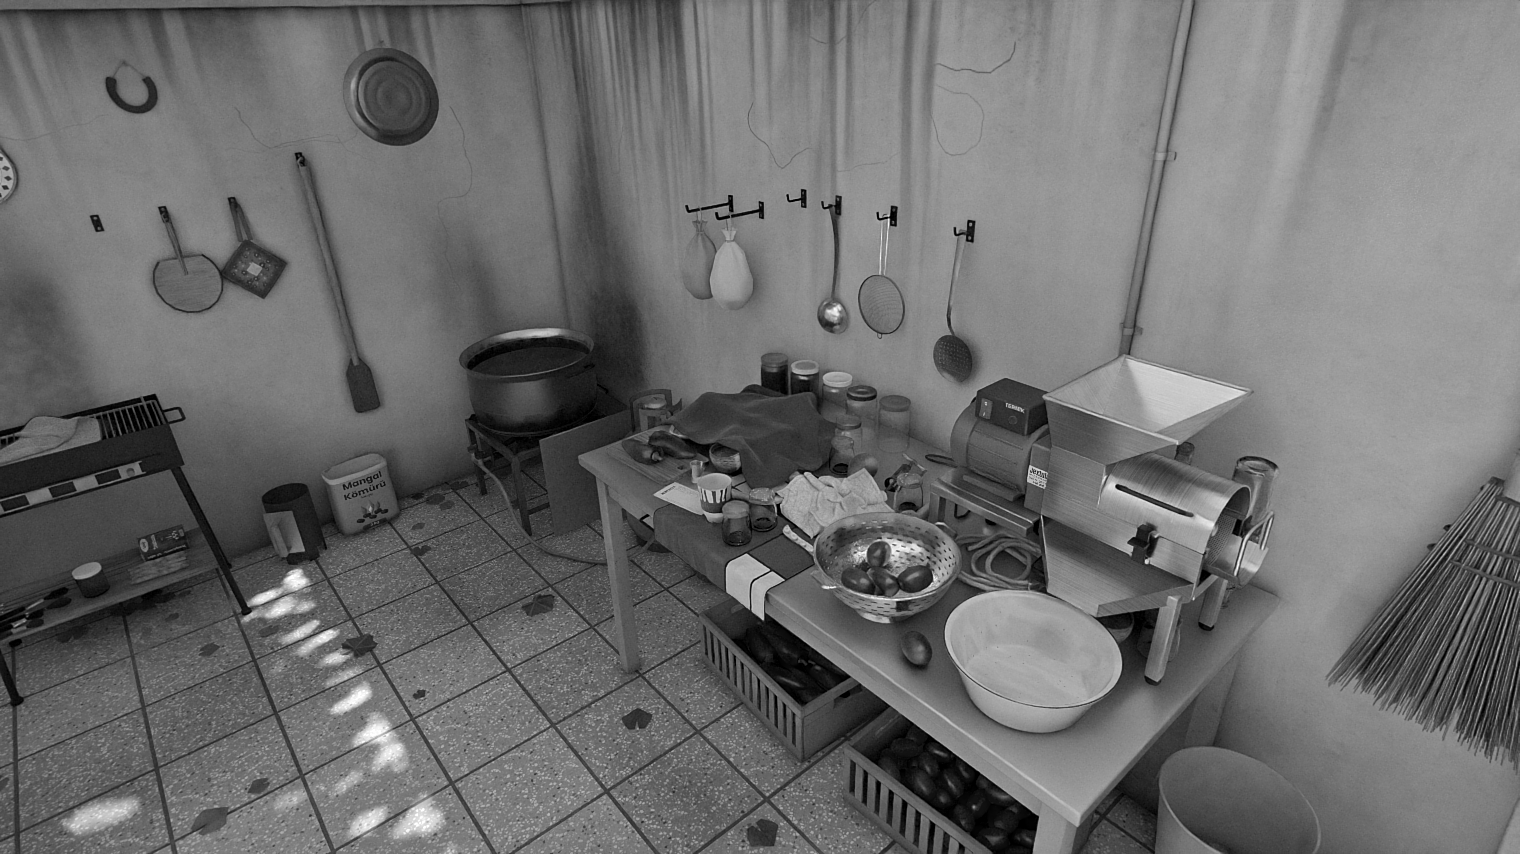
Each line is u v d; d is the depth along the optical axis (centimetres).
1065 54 162.8
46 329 256.6
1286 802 153.2
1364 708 157.1
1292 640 163.8
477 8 308.5
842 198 221.3
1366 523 147.0
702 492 185.9
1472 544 128.7
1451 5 117.7
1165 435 136.2
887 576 160.1
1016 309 189.7
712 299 283.2
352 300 312.9
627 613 243.6
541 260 358.6
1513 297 122.3
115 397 274.0
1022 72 170.9
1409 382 135.5
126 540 289.4
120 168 255.7
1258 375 153.4
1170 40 147.4
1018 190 179.9
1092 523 144.3
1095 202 167.3
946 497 165.5
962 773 203.9
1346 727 160.8
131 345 272.2
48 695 250.9
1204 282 155.8
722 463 206.8
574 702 242.6
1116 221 165.2
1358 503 147.0
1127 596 137.6
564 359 347.7
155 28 250.5
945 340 205.2
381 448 338.8
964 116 184.7
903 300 210.9
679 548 190.4
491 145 328.3
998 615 149.9
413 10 294.7
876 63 198.9
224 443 299.9
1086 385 146.8
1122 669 131.2
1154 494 135.8
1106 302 172.2
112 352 269.5
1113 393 154.3
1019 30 168.6
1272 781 155.5
